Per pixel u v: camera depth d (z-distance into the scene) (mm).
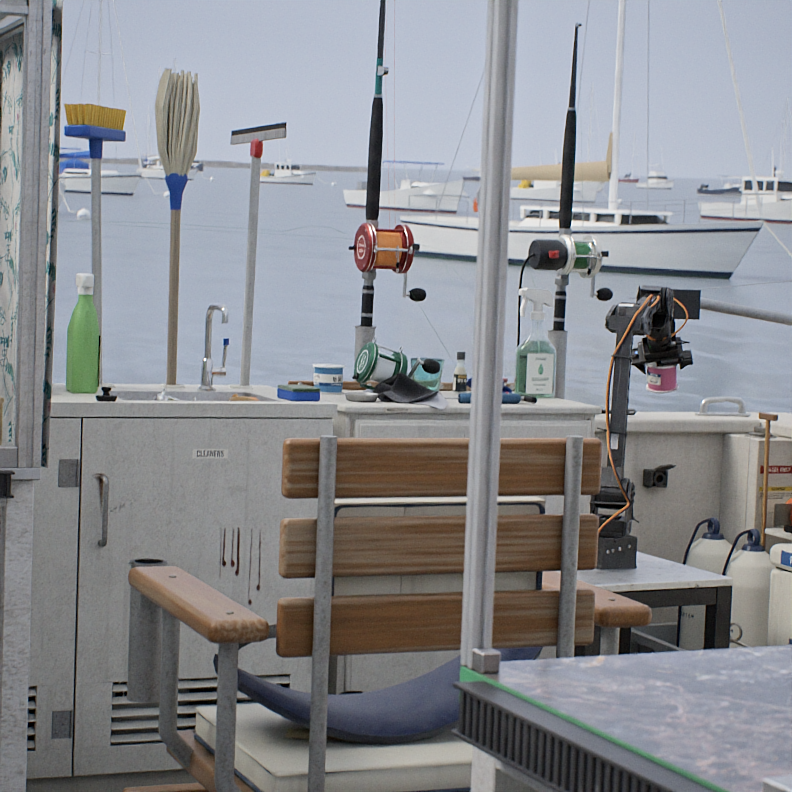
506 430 4690
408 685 2853
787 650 1838
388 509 2541
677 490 5410
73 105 4516
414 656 4651
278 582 4420
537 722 1534
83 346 4442
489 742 1605
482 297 1684
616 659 1767
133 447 4272
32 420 3410
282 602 2477
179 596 2610
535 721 1537
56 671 4251
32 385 3405
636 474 5359
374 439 2505
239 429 4357
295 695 2746
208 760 2734
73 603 4252
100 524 4259
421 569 2539
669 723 1534
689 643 5032
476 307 1695
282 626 2477
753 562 4841
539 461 2588
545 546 2601
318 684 2477
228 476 4356
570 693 1625
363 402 4632
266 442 4382
